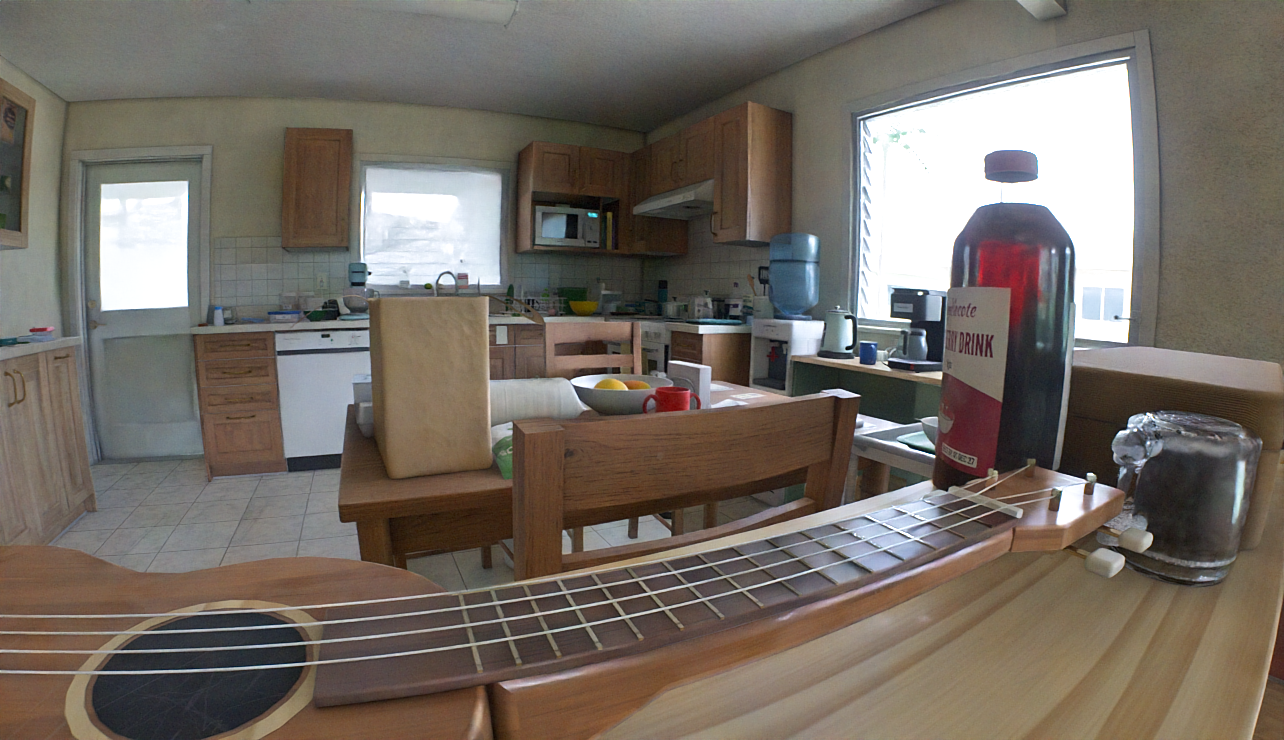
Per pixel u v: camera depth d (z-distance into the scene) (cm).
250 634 12.5
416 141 361.4
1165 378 31.8
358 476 88.8
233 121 298.2
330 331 302.5
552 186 376.5
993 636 22.9
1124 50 140.7
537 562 46.5
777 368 290.7
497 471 95.9
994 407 33.5
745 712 19.3
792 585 16.5
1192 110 124.7
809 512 65.5
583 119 411.6
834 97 266.8
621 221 407.6
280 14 207.2
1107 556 20.0
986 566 30.1
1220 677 16.4
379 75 299.4
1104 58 147.8
